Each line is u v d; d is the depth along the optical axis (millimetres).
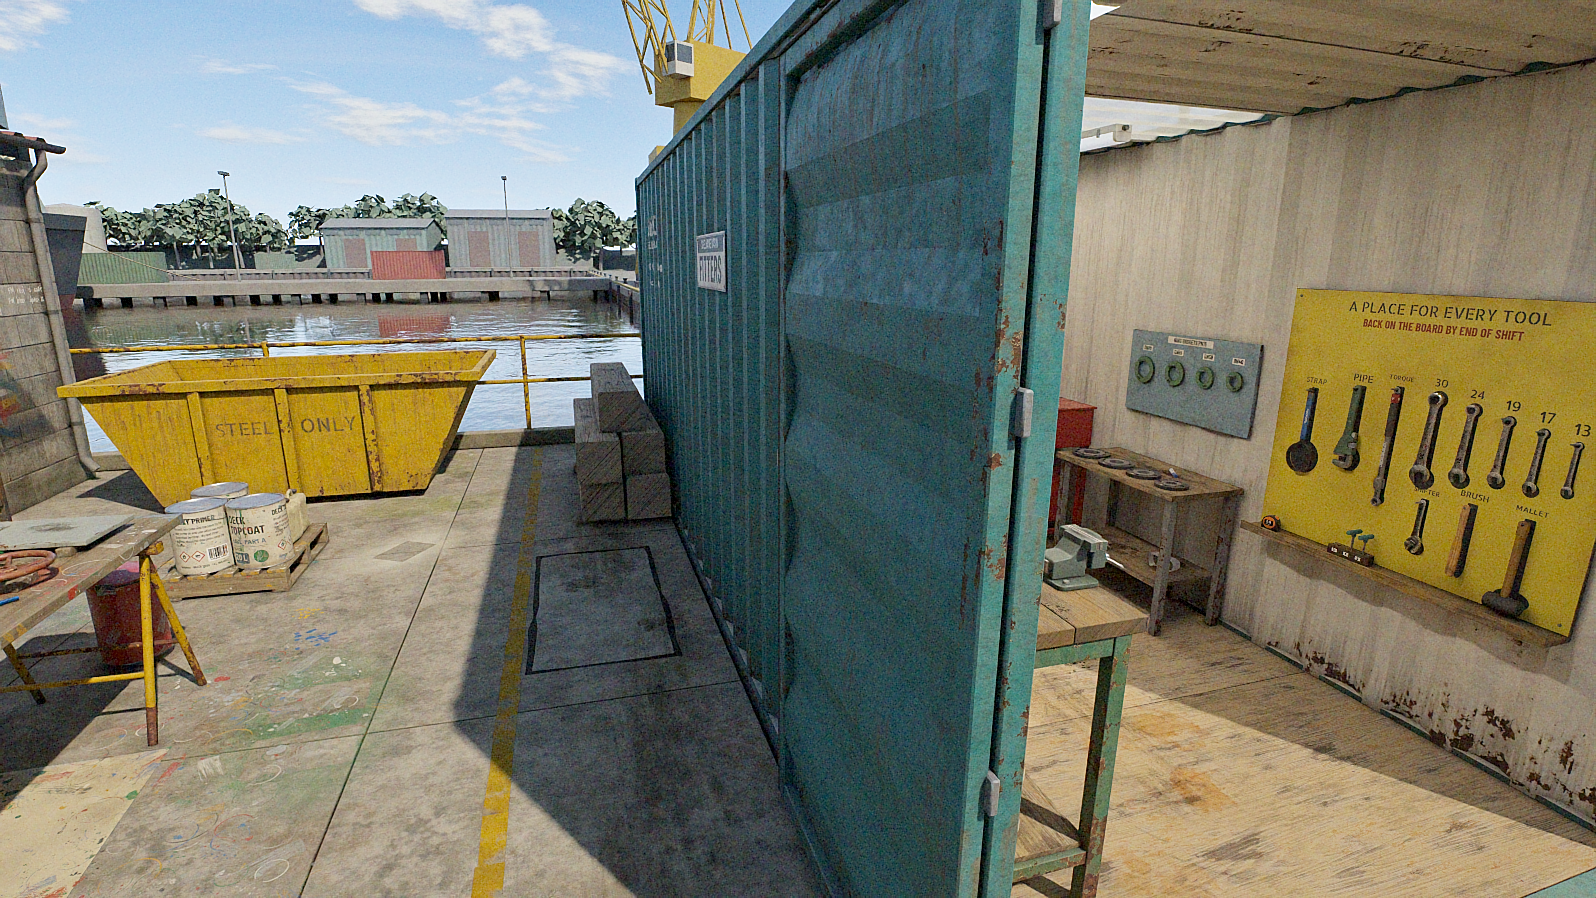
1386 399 2871
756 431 2941
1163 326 3994
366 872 2190
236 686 3153
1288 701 3076
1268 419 3450
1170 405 3955
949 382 1219
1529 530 2436
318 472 5501
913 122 1282
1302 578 3330
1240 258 3536
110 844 2263
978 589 1164
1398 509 2852
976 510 1155
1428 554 2754
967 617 1203
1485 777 2588
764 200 2518
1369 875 2174
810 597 2084
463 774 2630
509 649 3493
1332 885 2142
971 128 1123
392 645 3518
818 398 1961
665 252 5111
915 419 1409
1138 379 4150
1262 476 3501
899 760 1520
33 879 2115
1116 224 4301
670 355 5097
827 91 1689
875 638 1682
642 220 6346
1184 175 3782
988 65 1046
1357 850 2271
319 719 2931
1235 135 3472
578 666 3351
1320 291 3103
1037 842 2024
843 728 1937
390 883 2152
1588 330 2249
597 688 3182
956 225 1219
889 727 1560
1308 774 2626
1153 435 4118
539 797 2521
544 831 2368
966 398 1179
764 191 2511
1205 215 3715
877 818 1740
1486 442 2546
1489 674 2612
